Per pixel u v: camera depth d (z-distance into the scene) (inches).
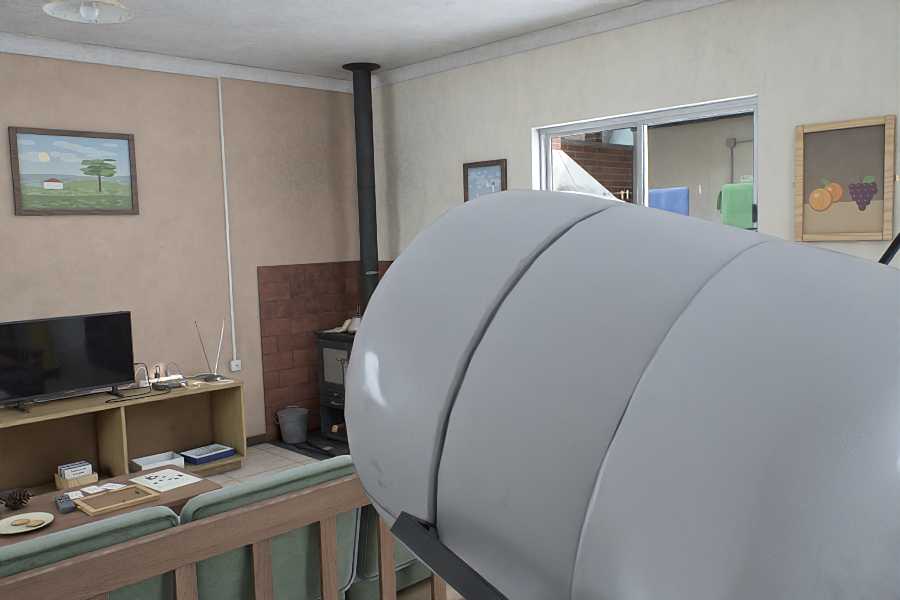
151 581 69.35
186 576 69.86
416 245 6.11
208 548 70.95
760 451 4.08
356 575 90.11
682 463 4.22
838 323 4.39
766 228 146.30
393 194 222.98
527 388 4.92
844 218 135.83
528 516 4.81
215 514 73.04
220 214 204.26
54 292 176.64
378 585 93.28
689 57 154.48
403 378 5.59
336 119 228.66
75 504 118.90
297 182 220.28
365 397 5.88
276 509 75.81
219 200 203.90
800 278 4.71
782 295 4.59
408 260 6.02
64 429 177.67
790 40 140.23
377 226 229.42
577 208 5.92
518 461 4.86
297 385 222.79
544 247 5.58
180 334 197.96
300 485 79.61
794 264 4.85
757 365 4.29
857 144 133.32
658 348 4.60
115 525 67.18
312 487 79.34
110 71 183.19
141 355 191.21
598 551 4.47
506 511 4.93
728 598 3.92
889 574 4.16
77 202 178.88
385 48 190.19
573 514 4.59
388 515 6.07
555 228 5.67
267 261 214.62
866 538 4.03
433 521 5.56
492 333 5.24
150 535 67.78
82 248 180.46
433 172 210.27
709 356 4.41
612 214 5.80
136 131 188.02
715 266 4.92
